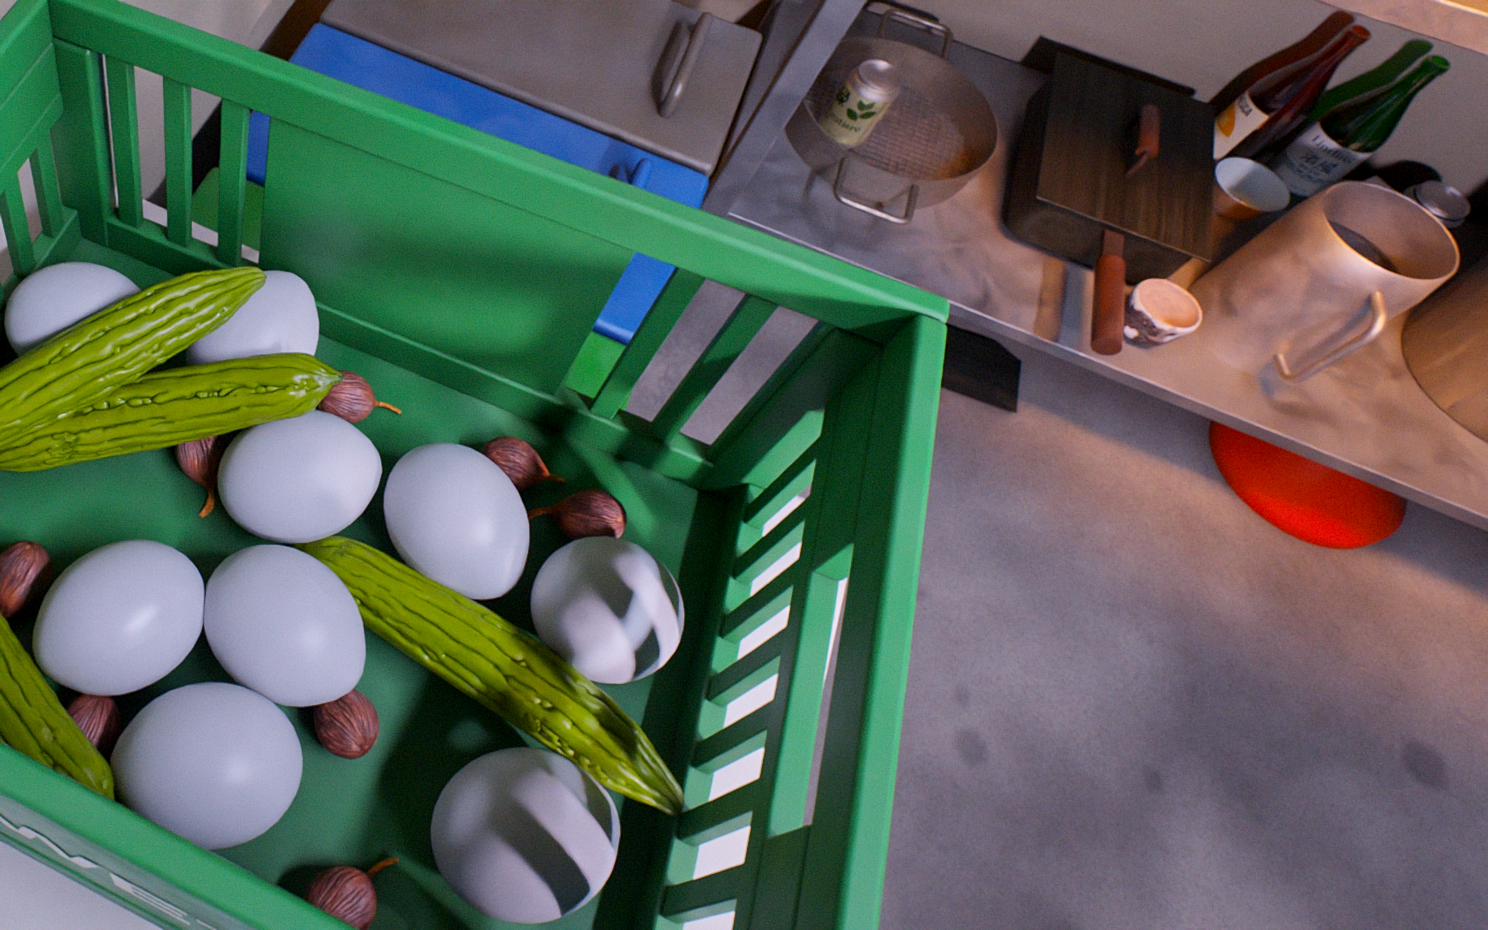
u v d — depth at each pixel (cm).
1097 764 134.2
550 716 47.3
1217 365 140.6
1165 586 147.2
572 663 49.2
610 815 45.5
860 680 35.4
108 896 46.1
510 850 43.4
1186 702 138.8
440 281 54.8
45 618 48.9
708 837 44.7
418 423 60.1
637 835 49.3
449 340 58.4
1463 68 144.7
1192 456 158.2
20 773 32.4
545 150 108.2
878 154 157.6
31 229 67.7
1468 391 134.8
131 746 45.9
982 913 124.8
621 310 98.1
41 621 49.1
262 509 52.2
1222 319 139.4
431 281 55.2
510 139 108.8
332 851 48.4
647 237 46.2
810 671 41.1
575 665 49.2
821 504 45.0
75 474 57.6
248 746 44.9
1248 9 151.5
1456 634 145.3
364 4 118.6
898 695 34.7
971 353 165.4
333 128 49.3
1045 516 152.1
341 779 50.0
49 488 57.2
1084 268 148.3
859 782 33.3
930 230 150.8
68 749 45.0
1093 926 124.5
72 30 51.9
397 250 54.4
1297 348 134.6
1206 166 145.9
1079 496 154.0
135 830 31.7
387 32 116.3
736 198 147.4
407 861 48.3
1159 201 142.2
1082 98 152.0
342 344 62.7
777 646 44.2
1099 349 131.3
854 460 43.2
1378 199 131.8
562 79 113.6
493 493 51.6
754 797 40.6
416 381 61.6
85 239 66.0
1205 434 160.3
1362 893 127.6
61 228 62.9
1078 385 164.0
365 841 48.7
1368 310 127.2
